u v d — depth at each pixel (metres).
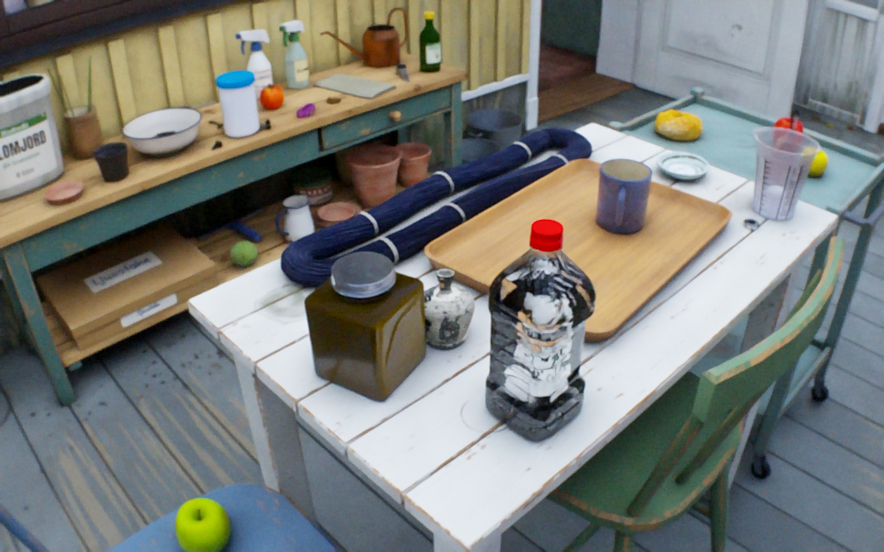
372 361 0.769
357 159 2.400
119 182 1.689
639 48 3.723
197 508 0.905
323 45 2.353
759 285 0.991
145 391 1.829
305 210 2.152
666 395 1.173
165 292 1.880
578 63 4.137
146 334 2.032
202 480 1.584
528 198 1.178
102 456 1.630
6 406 1.755
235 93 1.823
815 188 1.341
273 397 1.029
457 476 0.714
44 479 1.554
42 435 1.675
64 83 1.775
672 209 1.163
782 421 1.728
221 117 2.030
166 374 1.888
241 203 2.375
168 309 1.911
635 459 1.058
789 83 3.135
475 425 0.773
